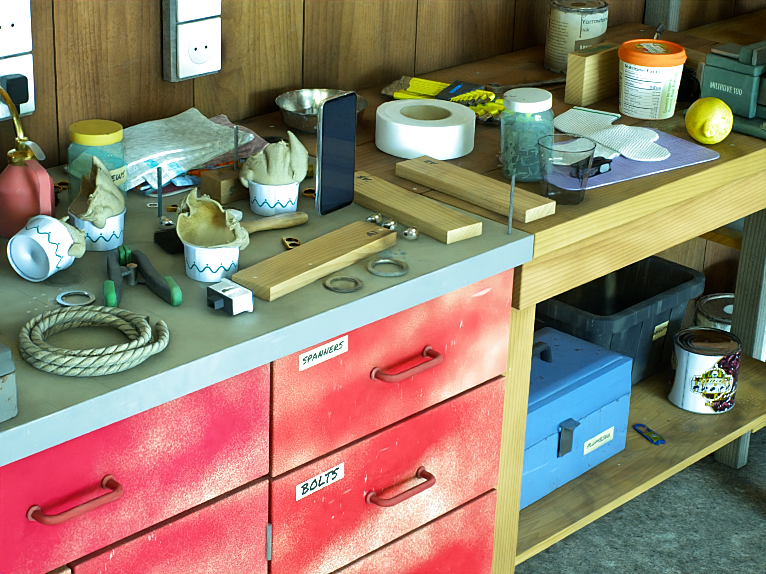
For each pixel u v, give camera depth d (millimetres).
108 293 1979
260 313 1998
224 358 1903
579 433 2898
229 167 2380
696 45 3273
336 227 2274
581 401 2876
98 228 2144
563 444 2848
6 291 2031
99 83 2487
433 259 2179
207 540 2013
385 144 2573
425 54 3005
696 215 2628
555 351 2973
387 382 2137
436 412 2277
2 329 1929
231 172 2360
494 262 2228
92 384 1806
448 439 2317
